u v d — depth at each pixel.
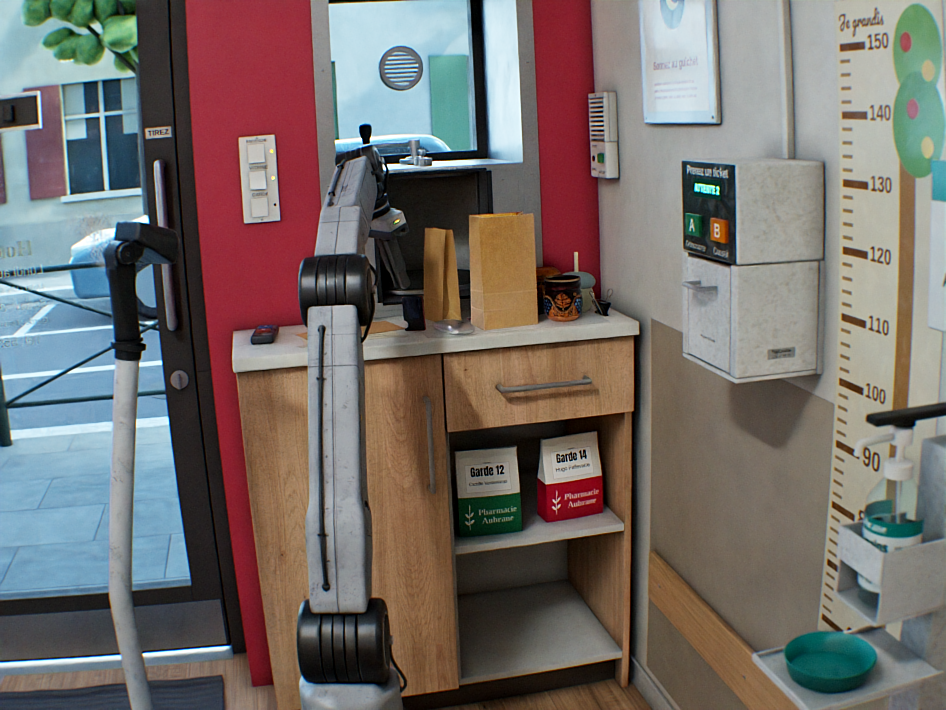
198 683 2.561
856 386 1.437
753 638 1.830
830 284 1.488
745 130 1.705
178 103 2.416
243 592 2.504
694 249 1.604
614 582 2.491
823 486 1.553
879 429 1.383
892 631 1.365
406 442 2.209
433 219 2.821
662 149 2.072
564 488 2.417
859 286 1.406
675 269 2.073
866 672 1.029
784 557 1.696
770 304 1.488
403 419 2.197
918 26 1.183
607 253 2.469
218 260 2.327
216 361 2.373
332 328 1.637
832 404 1.510
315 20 2.258
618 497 2.417
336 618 1.550
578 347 2.250
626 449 2.349
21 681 2.554
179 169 2.450
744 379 1.503
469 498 2.347
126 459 1.594
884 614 1.023
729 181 1.456
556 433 2.800
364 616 1.551
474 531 2.361
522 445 2.786
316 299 1.645
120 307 1.557
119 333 1.566
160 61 2.392
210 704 2.458
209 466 2.619
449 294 2.330
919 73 1.199
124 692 2.510
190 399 2.581
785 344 1.507
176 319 2.478
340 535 1.558
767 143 1.634
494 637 2.579
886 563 1.009
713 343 1.568
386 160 2.730
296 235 2.354
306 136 2.312
